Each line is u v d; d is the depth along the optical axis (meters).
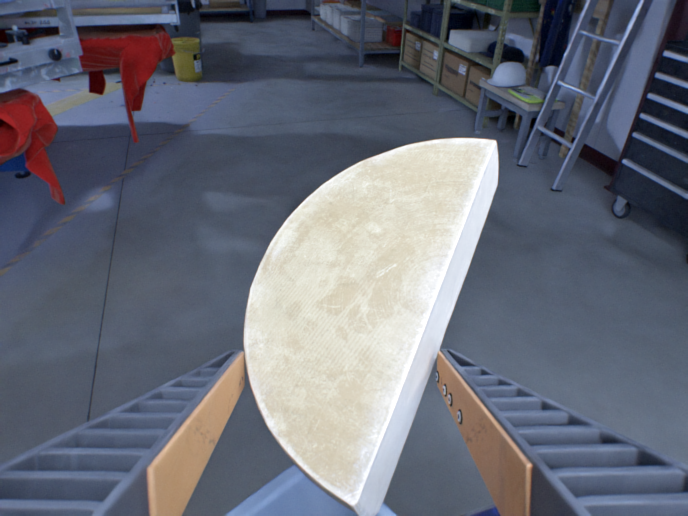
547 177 3.229
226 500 1.373
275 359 0.152
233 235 2.512
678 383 1.786
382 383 0.139
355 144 3.581
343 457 0.131
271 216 2.684
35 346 1.828
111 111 4.003
